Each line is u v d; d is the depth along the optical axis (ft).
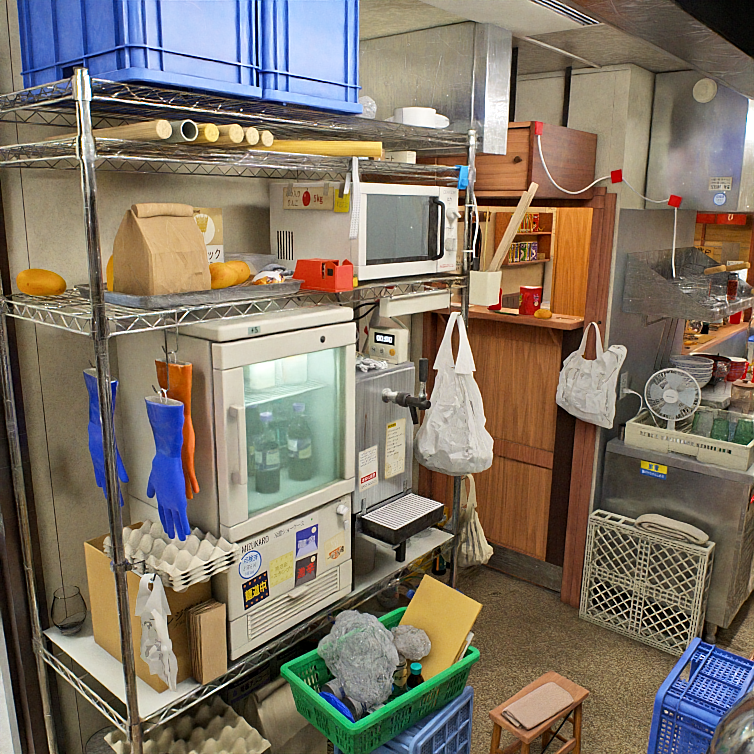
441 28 7.156
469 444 7.065
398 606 8.074
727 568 9.269
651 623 10.225
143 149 4.728
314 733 6.797
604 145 9.192
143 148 4.731
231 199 7.041
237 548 5.171
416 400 6.308
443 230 6.792
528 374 10.693
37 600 5.891
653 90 9.456
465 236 7.203
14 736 6.490
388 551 7.567
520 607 10.631
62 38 4.507
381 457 6.673
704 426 10.802
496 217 21.176
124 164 6.114
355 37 5.323
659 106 9.421
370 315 10.430
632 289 9.644
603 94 9.082
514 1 6.078
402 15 6.789
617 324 9.783
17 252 5.549
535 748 7.810
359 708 5.884
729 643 9.739
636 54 8.287
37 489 5.992
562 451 10.501
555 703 7.007
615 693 8.720
